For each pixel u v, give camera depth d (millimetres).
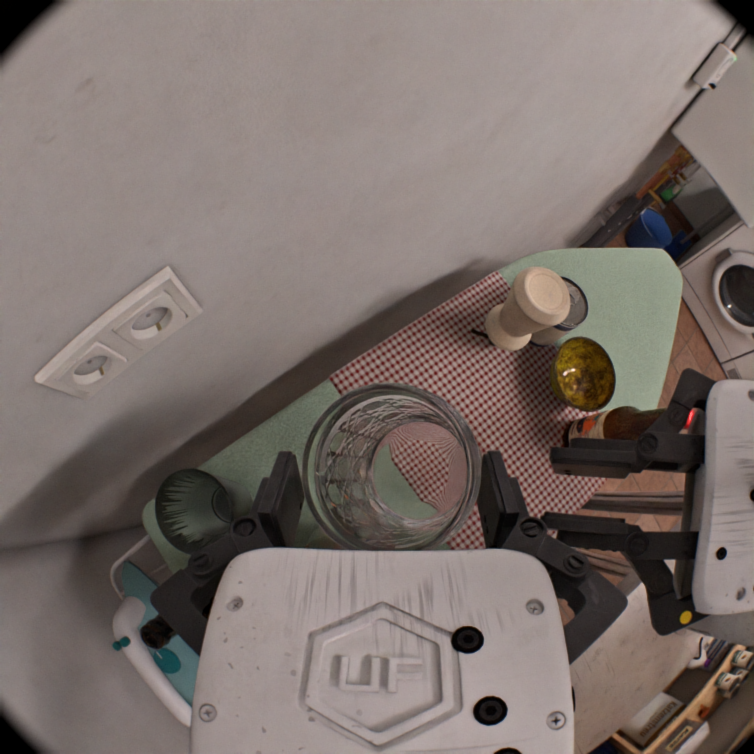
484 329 575
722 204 1500
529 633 81
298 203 296
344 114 229
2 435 231
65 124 103
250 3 109
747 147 476
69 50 70
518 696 66
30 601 374
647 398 583
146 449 527
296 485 170
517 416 550
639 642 454
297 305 469
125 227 194
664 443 137
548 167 533
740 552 91
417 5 156
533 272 406
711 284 1455
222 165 207
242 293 364
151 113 138
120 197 171
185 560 458
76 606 488
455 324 572
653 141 709
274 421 515
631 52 283
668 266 662
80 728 260
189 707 313
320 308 523
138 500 723
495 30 201
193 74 133
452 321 572
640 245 1655
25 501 346
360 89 212
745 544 91
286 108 195
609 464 146
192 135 170
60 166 121
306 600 93
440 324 569
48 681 282
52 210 138
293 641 81
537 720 59
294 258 370
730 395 116
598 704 422
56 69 73
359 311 634
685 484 145
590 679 435
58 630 395
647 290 636
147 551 899
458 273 798
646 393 585
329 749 56
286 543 149
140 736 363
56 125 99
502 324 484
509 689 68
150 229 212
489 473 156
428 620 87
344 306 573
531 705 63
